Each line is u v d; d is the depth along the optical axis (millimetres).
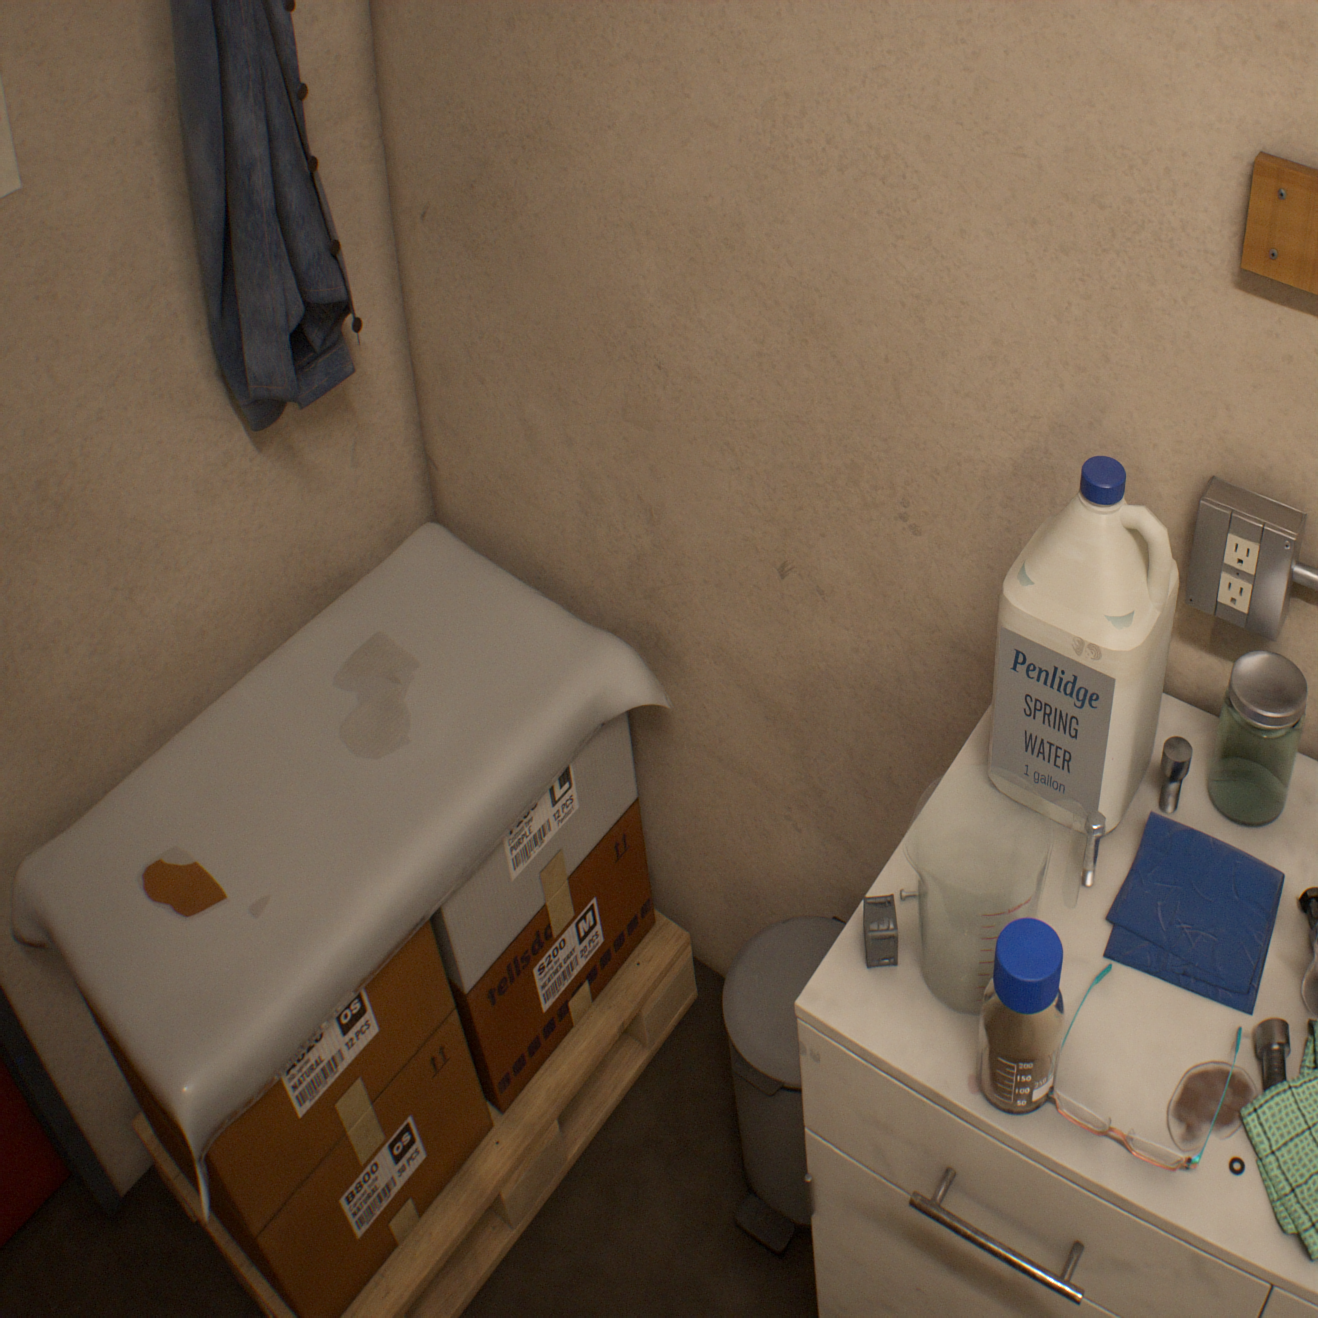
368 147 1692
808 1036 1021
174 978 1180
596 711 1689
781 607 1619
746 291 1449
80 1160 1419
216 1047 1128
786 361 1457
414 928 1402
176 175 1387
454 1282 1542
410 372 1877
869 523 1484
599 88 1452
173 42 1335
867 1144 1047
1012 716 1160
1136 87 1124
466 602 1745
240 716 1505
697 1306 1604
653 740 1891
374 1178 1392
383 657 1633
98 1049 1456
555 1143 1691
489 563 1818
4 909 1282
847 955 1053
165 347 1426
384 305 1794
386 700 1571
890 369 1384
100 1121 1465
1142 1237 903
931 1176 1016
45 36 1158
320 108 1590
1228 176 1111
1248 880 1116
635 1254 1652
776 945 1672
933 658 1514
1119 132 1149
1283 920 1112
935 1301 1113
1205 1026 1020
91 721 1398
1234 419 1197
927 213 1286
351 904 1311
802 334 1429
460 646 1673
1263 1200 892
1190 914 1106
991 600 1433
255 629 1666
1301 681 1174
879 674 1572
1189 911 1109
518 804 1560
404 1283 1417
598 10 1409
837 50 1267
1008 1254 933
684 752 1859
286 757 1465
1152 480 1268
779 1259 1679
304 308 1528
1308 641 1244
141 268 1365
